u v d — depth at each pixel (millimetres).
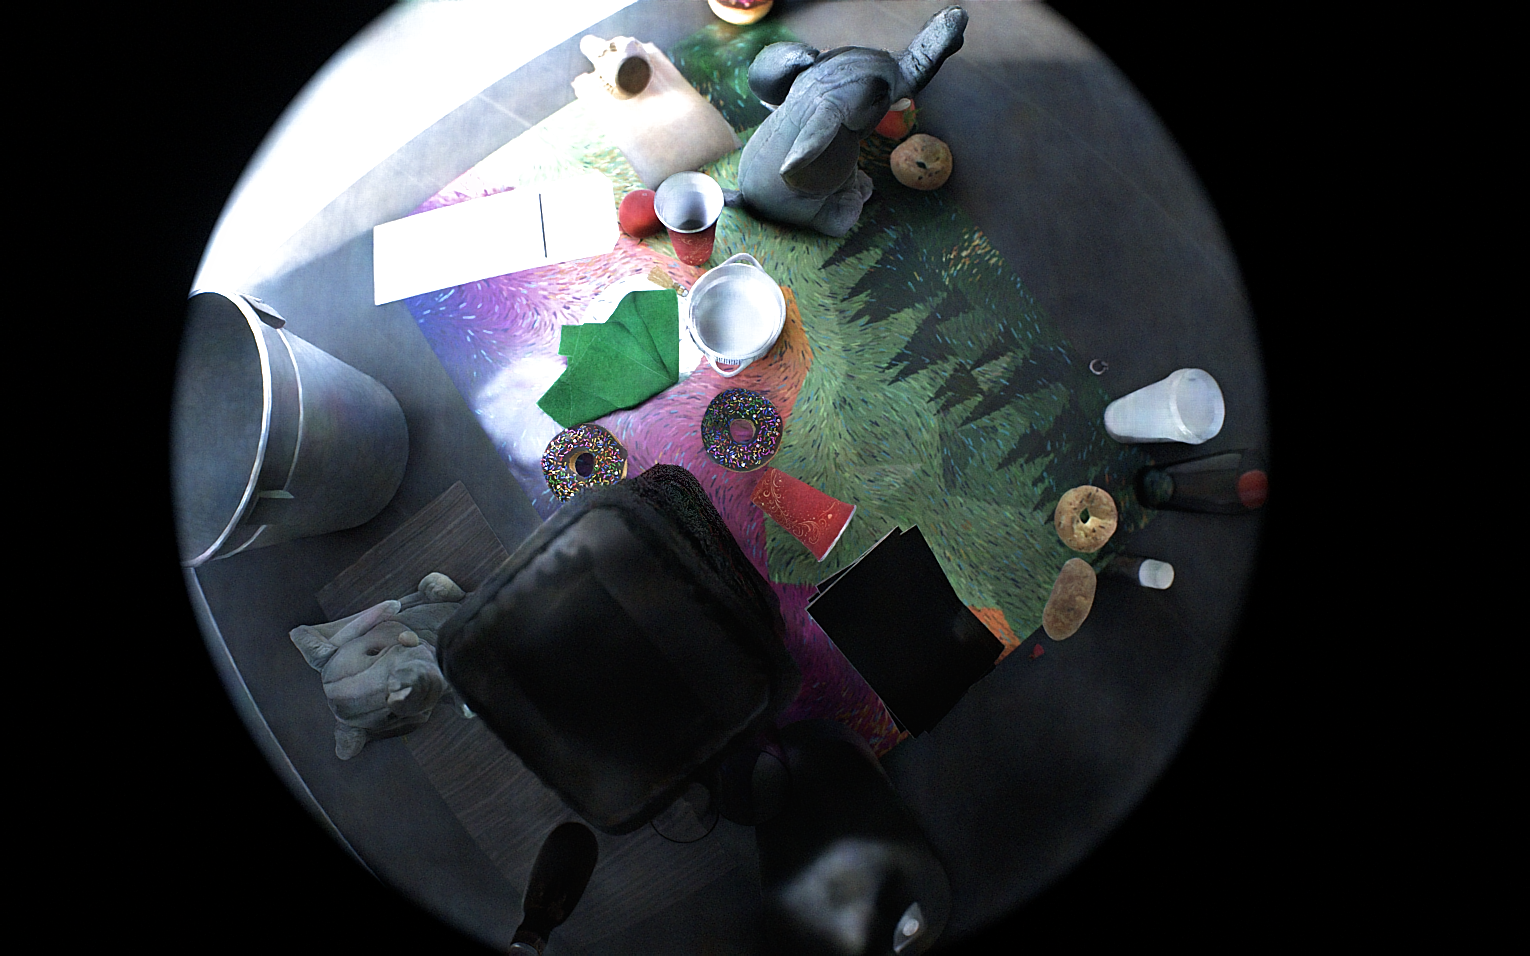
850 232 643
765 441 567
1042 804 558
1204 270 637
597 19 691
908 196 648
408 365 629
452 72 678
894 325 628
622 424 617
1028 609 586
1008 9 693
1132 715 568
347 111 612
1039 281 635
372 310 639
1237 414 612
